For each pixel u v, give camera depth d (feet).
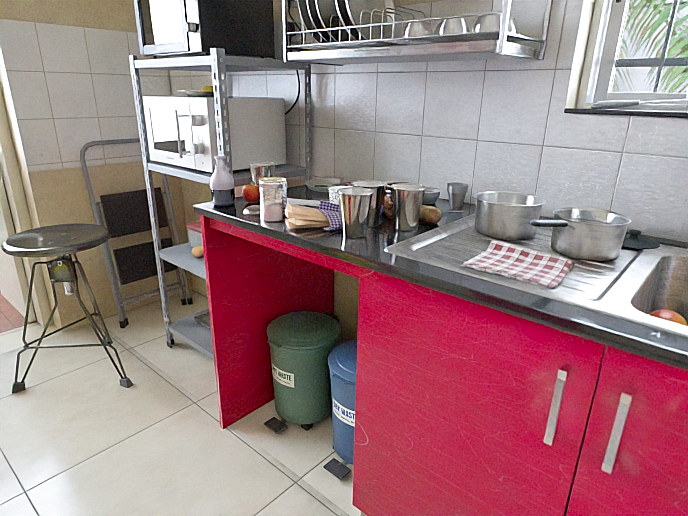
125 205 7.829
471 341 2.937
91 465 5.093
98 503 4.629
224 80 4.925
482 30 3.630
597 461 2.579
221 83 4.907
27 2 6.415
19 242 5.871
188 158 5.700
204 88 5.921
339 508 4.613
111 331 7.898
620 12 4.033
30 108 6.721
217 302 5.123
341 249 3.428
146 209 8.104
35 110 6.773
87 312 6.868
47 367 6.859
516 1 4.110
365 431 3.856
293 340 5.249
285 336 5.302
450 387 3.142
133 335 7.781
